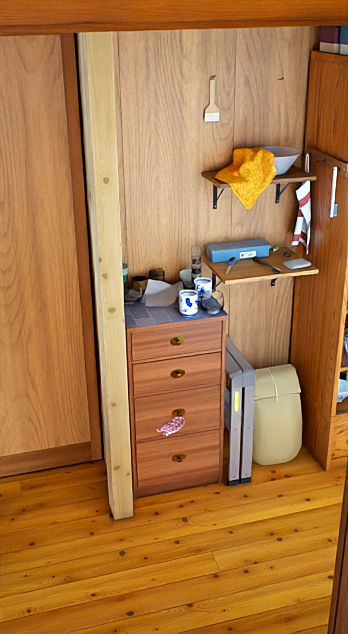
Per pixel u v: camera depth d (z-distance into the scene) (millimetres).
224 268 2819
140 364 2637
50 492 2952
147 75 2592
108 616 2359
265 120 2790
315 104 2716
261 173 2652
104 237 2292
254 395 2812
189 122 2708
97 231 2277
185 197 2830
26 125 2482
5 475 3045
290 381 3051
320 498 2894
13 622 2342
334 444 3005
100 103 2113
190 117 2701
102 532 2728
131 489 2751
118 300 2399
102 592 2454
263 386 3017
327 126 2647
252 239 2993
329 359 2881
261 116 2779
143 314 2661
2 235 2620
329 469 3053
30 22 1052
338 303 2744
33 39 2374
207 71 2647
